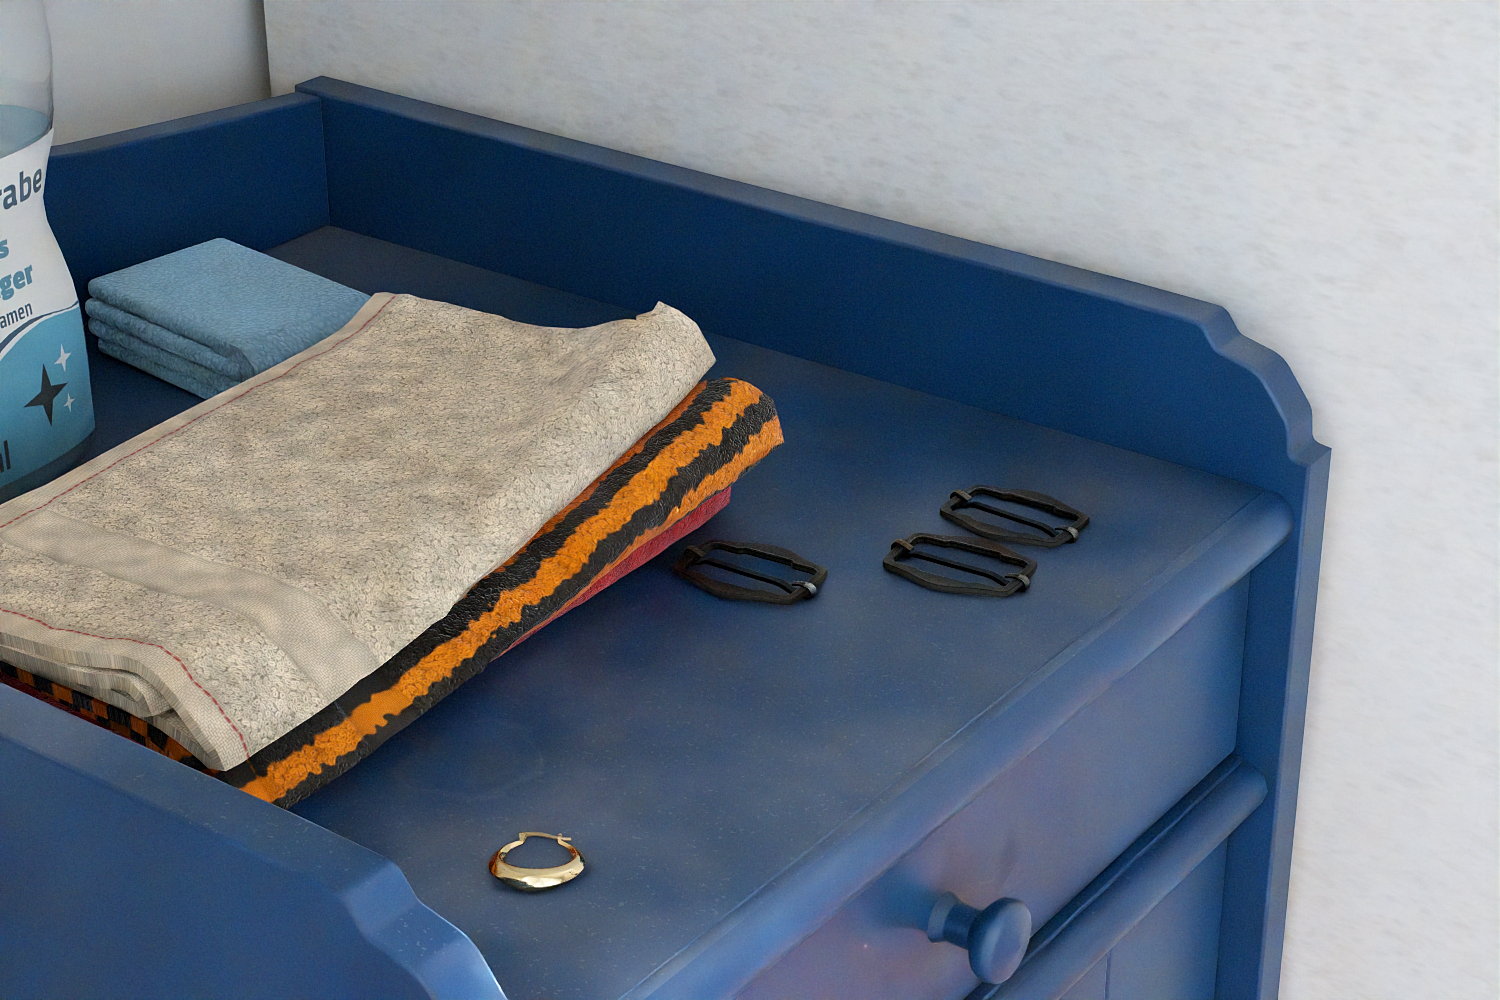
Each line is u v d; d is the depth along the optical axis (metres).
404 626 0.757
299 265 1.095
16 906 0.697
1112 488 0.914
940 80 0.970
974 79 0.961
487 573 0.787
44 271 0.895
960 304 0.961
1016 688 0.799
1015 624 0.832
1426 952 0.982
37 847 0.681
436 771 0.759
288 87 1.167
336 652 0.742
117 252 1.043
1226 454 0.918
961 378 0.972
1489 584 0.913
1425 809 0.960
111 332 1.003
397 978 0.613
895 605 0.843
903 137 0.988
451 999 0.611
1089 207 0.952
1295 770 0.964
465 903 0.702
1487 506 0.903
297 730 0.737
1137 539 0.881
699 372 0.866
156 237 1.057
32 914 0.694
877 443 0.946
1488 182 0.862
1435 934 0.977
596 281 1.059
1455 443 0.902
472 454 0.824
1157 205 0.936
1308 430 0.912
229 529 0.783
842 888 0.722
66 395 0.913
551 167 1.051
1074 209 0.956
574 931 0.691
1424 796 0.959
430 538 0.780
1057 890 0.865
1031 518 0.895
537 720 0.783
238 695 0.717
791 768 0.759
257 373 0.951
